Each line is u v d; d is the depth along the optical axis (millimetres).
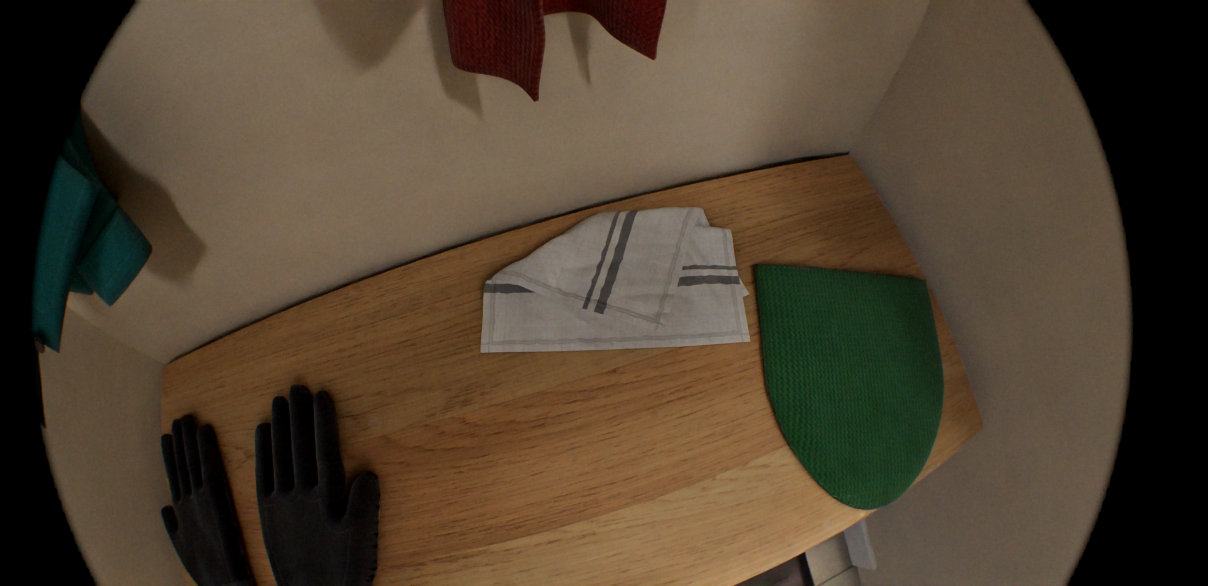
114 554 176
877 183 439
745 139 404
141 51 101
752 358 352
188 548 264
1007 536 274
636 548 303
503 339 366
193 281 311
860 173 424
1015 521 265
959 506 378
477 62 201
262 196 273
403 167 313
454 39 190
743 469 320
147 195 200
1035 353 247
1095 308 149
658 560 298
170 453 307
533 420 342
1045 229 207
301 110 225
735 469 321
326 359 366
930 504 441
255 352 371
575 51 263
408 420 344
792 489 311
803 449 315
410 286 389
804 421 322
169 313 328
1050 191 186
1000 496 300
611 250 387
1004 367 297
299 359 367
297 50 184
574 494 320
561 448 333
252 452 334
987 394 327
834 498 305
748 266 383
